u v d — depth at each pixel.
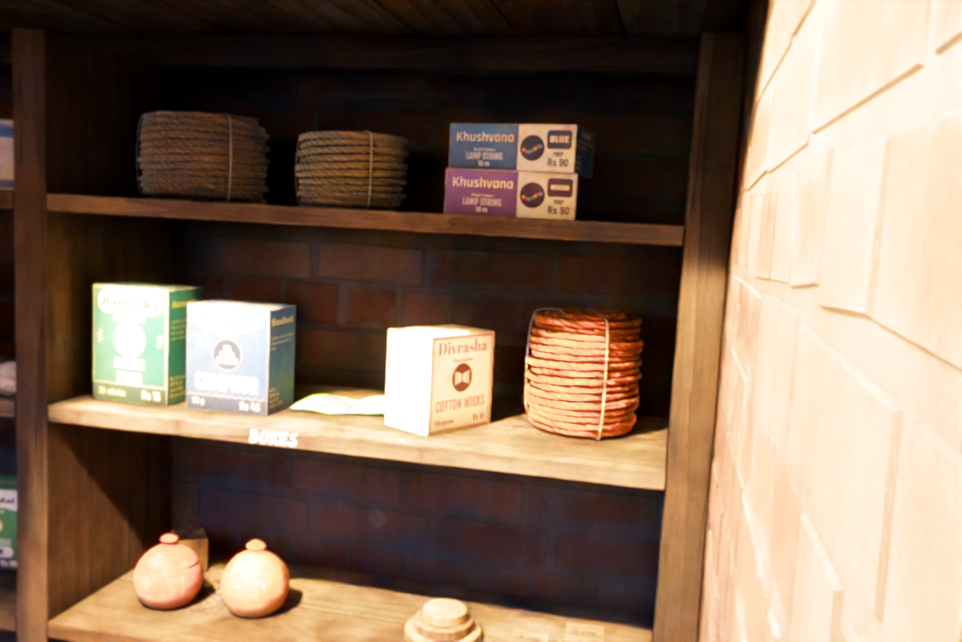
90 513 1.594
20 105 1.413
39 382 1.458
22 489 1.486
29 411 1.468
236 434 1.387
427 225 1.284
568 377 1.397
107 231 1.580
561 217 1.312
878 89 0.344
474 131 1.333
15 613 1.528
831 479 0.372
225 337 1.452
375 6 1.378
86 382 1.555
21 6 1.518
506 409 1.607
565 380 1.390
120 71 1.583
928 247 0.255
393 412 1.420
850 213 0.375
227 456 1.822
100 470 1.613
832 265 0.407
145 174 1.493
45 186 1.420
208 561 1.792
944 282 0.237
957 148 0.236
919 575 0.240
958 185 0.232
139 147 1.654
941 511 0.226
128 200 1.388
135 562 1.744
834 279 0.399
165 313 1.467
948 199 0.240
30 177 1.423
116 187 1.596
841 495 0.349
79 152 1.492
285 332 1.492
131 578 1.693
